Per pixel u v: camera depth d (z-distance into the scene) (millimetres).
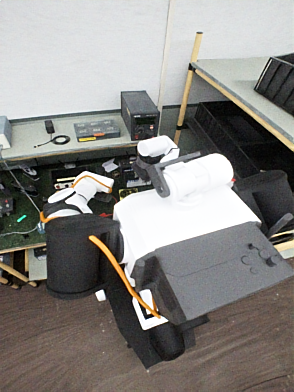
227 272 346
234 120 1251
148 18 881
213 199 450
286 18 1056
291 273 348
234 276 342
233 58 1105
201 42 1001
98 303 1496
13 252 1567
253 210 491
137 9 856
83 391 1227
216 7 929
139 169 978
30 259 1479
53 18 821
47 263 374
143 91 1071
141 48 955
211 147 1143
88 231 357
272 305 1546
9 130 992
